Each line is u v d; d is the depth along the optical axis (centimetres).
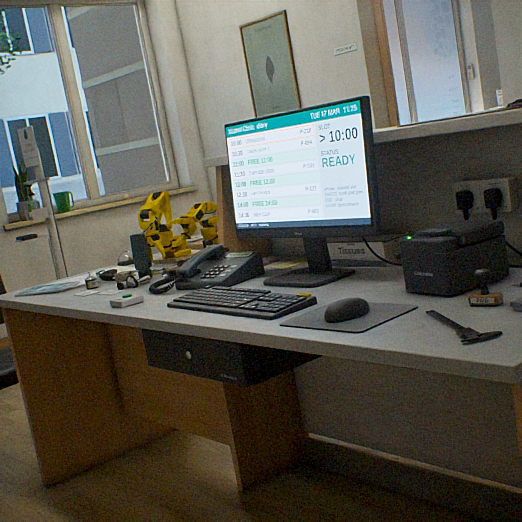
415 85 838.7
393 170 212.0
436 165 200.8
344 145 186.1
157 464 288.7
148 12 615.7
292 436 266.6
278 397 262.2
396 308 157.0
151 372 280.9
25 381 279.3
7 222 531.0
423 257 162.8
